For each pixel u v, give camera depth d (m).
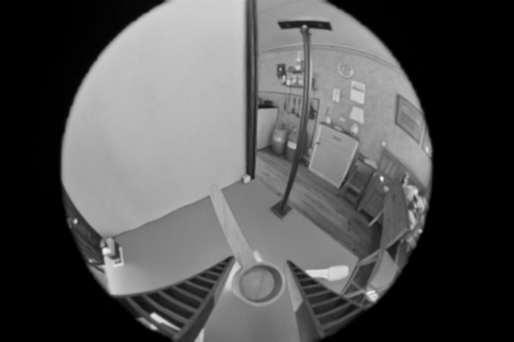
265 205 0.431
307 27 0.085
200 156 0.372
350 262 0.191
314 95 1.427
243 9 0.118
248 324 0.097
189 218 0.374
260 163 1.967
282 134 1.952
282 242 0.309
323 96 1.314
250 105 0.358
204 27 0.139
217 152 0.409
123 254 0.176
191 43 0.161
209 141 0.369
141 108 0.189
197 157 0.366
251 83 0.311
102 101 0.085
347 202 1.203
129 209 0.258
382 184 0.791
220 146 0.404
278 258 0.268
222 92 0.309
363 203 0.963
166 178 0.328
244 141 0.455
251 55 0.251
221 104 0.329
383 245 0.273
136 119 0.193
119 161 0.194
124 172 0.216
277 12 0.340
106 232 0.178
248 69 0.292
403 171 0.502
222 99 0.322
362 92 0.761
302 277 0.065
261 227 0.358
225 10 0.106
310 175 1.704
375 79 0.467
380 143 0.813
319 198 1.323
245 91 0.348
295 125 1.977
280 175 1.714
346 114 1.141
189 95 0.256
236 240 0.108
